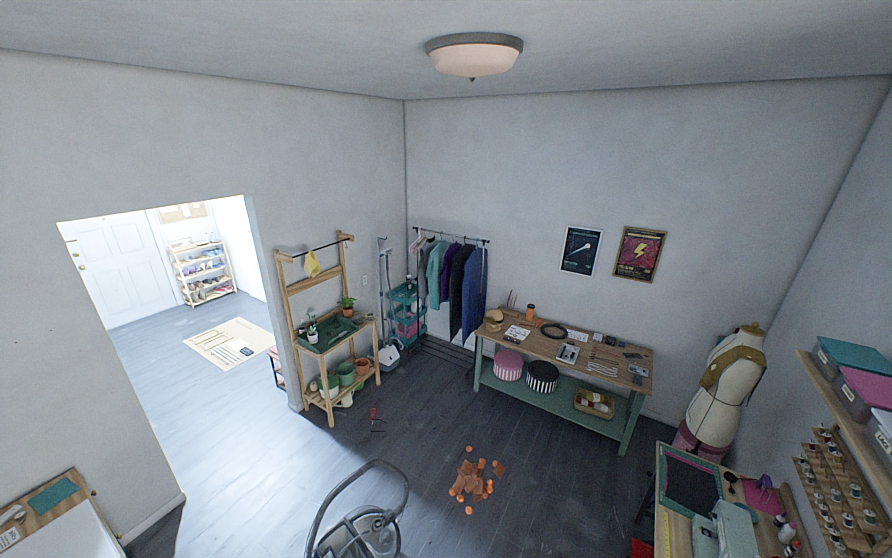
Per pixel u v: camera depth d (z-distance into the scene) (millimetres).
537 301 3476
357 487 2582
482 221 3512
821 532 1387
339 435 3021
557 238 3140
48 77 1501
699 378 2878
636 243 2787
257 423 3139
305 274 2964
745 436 2417
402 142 3674
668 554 1549
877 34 1110
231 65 1716
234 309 5130
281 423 3141
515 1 849
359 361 3474
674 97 2353
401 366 3912
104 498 2055
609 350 2979
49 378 1727
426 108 3425
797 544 1502
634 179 2648
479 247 3639
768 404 2223
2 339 1562
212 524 2333
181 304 5254
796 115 2071
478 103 3118
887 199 1641
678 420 3097
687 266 2650
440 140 3461
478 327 3596
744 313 2552
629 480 2647
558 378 3491
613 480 2646
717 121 2274
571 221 3019
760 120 2162
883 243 1590
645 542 1856
